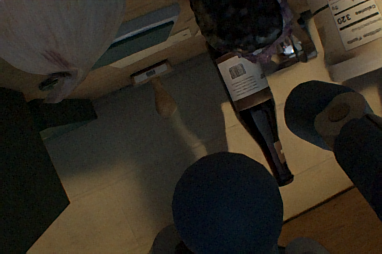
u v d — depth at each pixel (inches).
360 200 22.60
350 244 18.16
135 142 24.44
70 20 3.94
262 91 18.21
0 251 6.06
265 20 8.68
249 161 2.40
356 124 3.29
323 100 3.87
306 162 25.50
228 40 9.08
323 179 25.64
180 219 2.30
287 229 23.55
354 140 3.17
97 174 24.24
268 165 25.26
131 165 24.43
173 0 9.37
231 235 2.12
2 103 9.46
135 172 24.51
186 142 24.74
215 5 8.92
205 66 24.78
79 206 24.16
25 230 7.55
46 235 23.97
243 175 2.26
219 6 8.91
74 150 24.09
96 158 24.22
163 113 19.56
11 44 3.97
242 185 2.21
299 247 3.49
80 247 24.19
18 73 9.44
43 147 11.67
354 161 3.11
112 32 4.80
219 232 2.12
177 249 3.01
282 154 19.03
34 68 4.39
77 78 4.61
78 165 24.12
